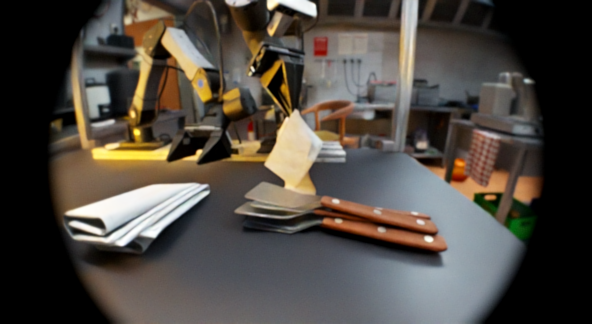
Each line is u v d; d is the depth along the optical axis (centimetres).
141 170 61.3
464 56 314.2
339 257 29.5
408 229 33.9
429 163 324.0
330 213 34.7
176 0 244.3
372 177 56.8
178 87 298.3
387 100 301.0
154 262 27.6
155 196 34.2
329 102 274.8
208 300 22.7
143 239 29.1
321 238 33.5
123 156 71.8
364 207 34.9
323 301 22.9
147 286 23.7
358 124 363.3
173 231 34.5
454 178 254.3
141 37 279.4
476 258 27.5
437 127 328.7
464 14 267.8
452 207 41.3
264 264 28.3
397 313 21.0
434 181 53.8
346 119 362.6
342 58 334.8
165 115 154.6
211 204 43.3
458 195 46.1
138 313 20.0
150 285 23.9
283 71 37.6
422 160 338.1
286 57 36.8
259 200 35.8
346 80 344.2
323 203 34.7
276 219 36.9
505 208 101.3
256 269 27.5
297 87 38.3
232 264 28.2
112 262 26.7
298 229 34.7
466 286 23.2
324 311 21.7
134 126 72.4
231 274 26.5
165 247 30.7
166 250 30.1
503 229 33.1
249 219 36.6
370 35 320.8
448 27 287.6
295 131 39.0
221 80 50.8
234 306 22.2
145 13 335.2
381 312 21.3
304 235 34.2
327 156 68.3
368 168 63.3
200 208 41.8
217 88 55.7
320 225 34.6
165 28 54.2
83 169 61.3
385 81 331.6
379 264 28.0
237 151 60.1
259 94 362.7
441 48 315.0
